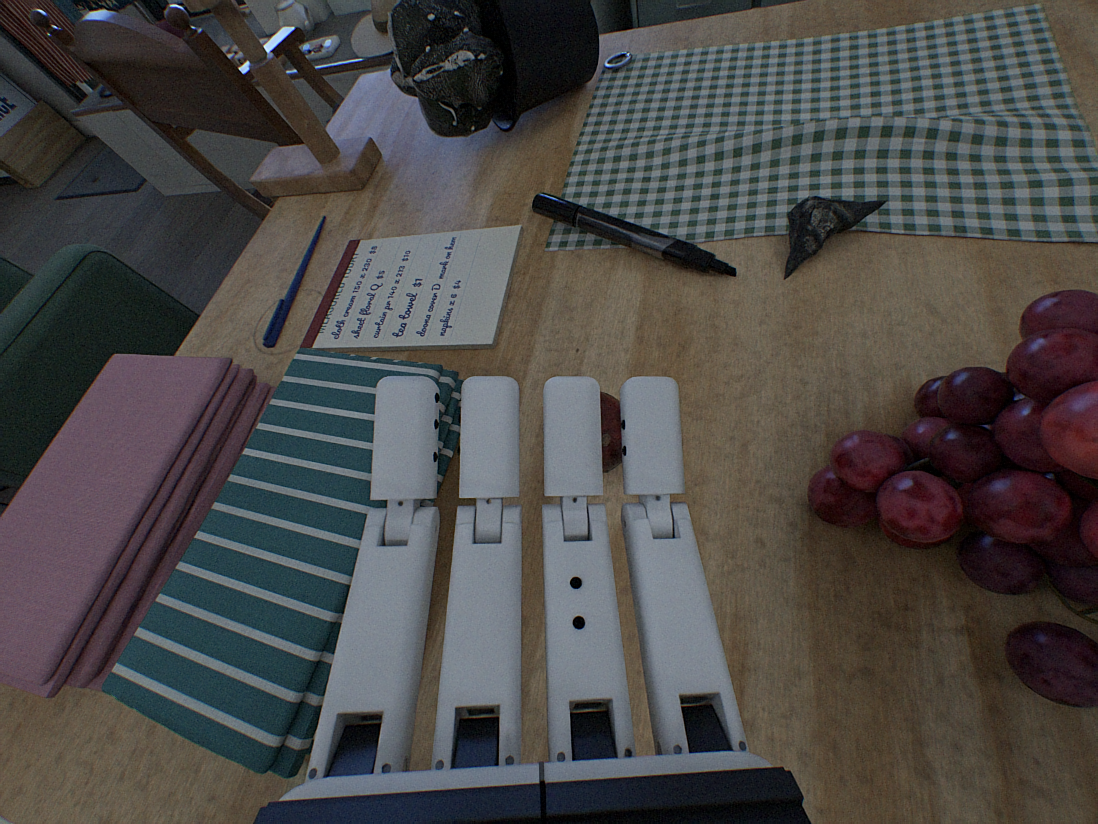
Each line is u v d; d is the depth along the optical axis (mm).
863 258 268
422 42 338
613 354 277
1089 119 277
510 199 368
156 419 279
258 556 218
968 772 162
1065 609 176
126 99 1118
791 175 310
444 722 81
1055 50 307
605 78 415
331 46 1717
